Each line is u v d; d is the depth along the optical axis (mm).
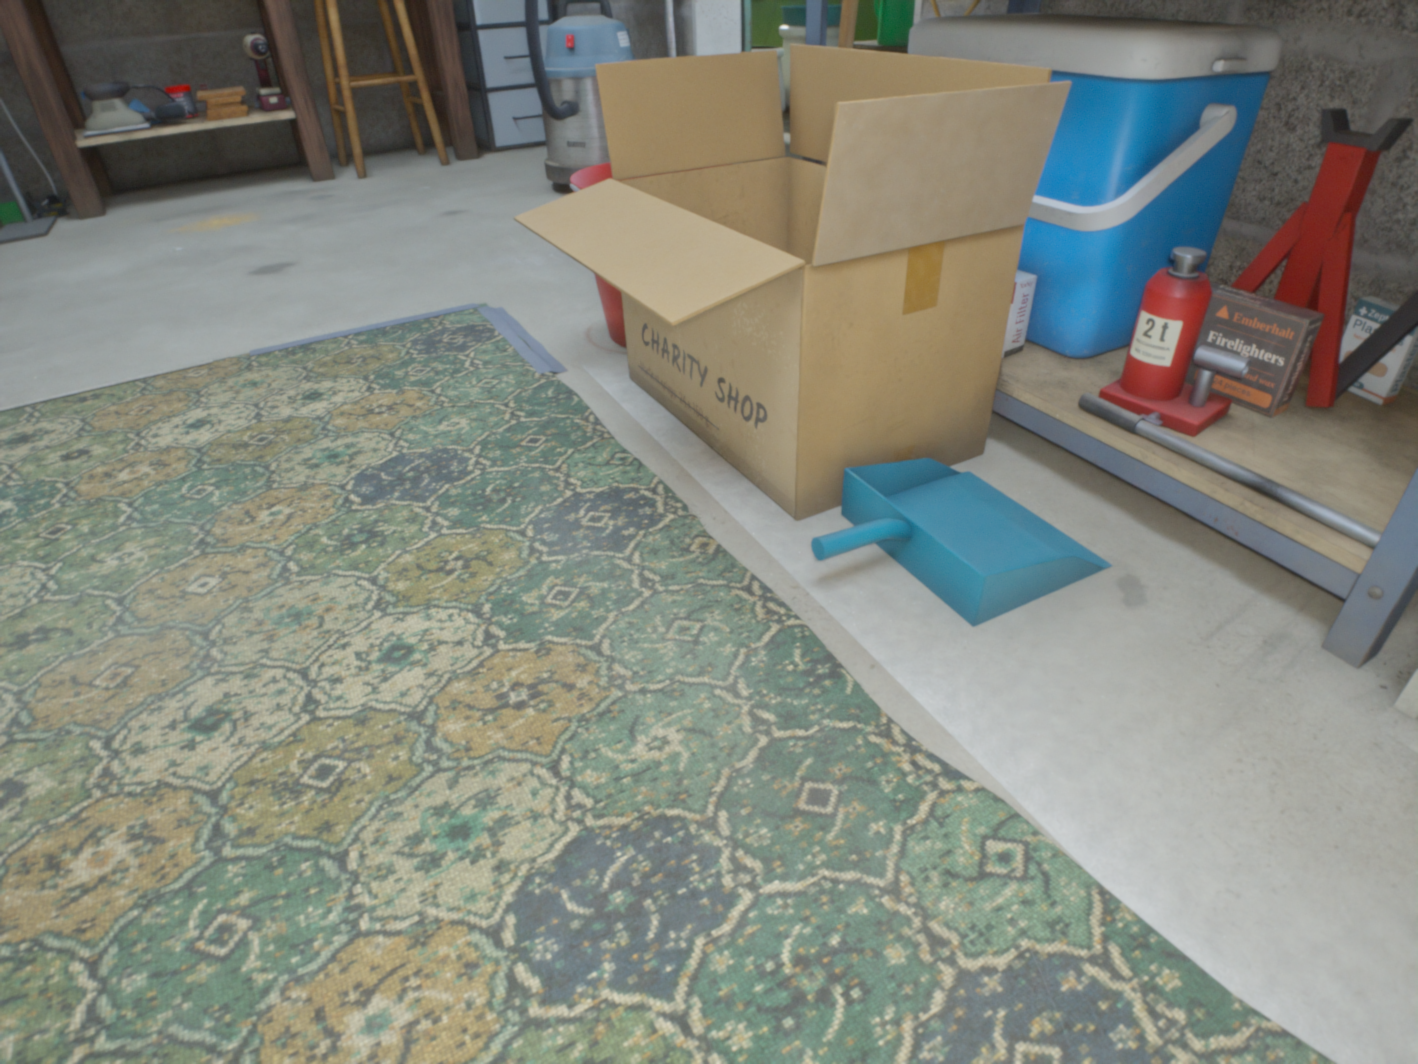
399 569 844
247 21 2664
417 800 605
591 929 518
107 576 848
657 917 524
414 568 844
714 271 761
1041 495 937
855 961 496
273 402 1195
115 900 538
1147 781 606
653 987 487
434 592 811
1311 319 807
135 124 2336
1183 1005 464
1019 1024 461
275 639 758
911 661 721
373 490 976
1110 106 842
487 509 934
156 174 2750
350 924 524
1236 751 625
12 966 498
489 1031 467
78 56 2484
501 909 531
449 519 919
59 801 607
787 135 3032
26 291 1761
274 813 597
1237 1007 461
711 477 991
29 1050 456
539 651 736
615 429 1101
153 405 1204
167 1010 477
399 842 575
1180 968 483
